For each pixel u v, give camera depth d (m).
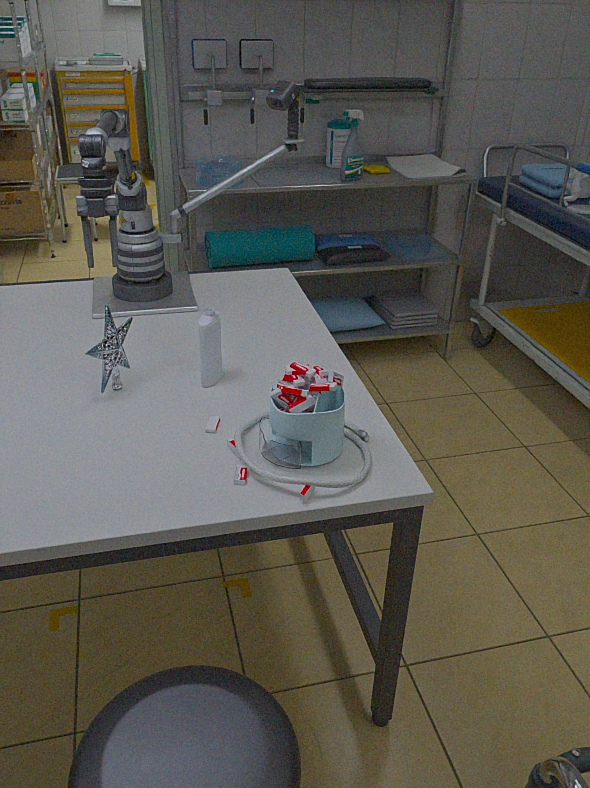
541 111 3.199
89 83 5.684
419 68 2.968
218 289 2.108
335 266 2.944
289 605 1.953
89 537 1.146
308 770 1.540
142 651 1.808
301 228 2.927
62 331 1.830
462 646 1.841
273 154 1.942
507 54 3.029
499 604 1.970
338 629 1.883
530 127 3.225
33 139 4.059
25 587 1.993
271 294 2.081
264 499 1.240
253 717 1.052
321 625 1.893
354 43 2.854
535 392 3.032
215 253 2.809
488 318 3.173
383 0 2.800
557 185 2.769
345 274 3.379
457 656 1.813
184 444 1.385
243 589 2.001
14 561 1.126
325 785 1.511
